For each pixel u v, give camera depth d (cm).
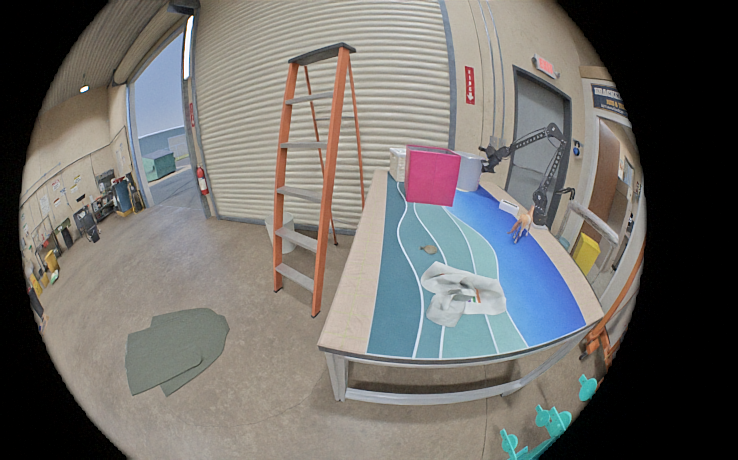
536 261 47.4
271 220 209.1
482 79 113.6
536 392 35.7
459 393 54.9
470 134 145.2
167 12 80.6
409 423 58.9
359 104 160.2
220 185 253.0
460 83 124.4
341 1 104.6
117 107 254.3
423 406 66.6
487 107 125.4
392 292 48.7
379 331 38.7
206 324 119.3
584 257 86.8
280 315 135.0
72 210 207.0
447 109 138.0
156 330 101.6
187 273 172.0
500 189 120.5
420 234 72.3
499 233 67.6
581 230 103.0
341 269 179.8
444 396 56.3
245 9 118.1
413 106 147.2
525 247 56.1
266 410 69.8
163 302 131.6
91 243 215.5
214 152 228.6
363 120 166.9
